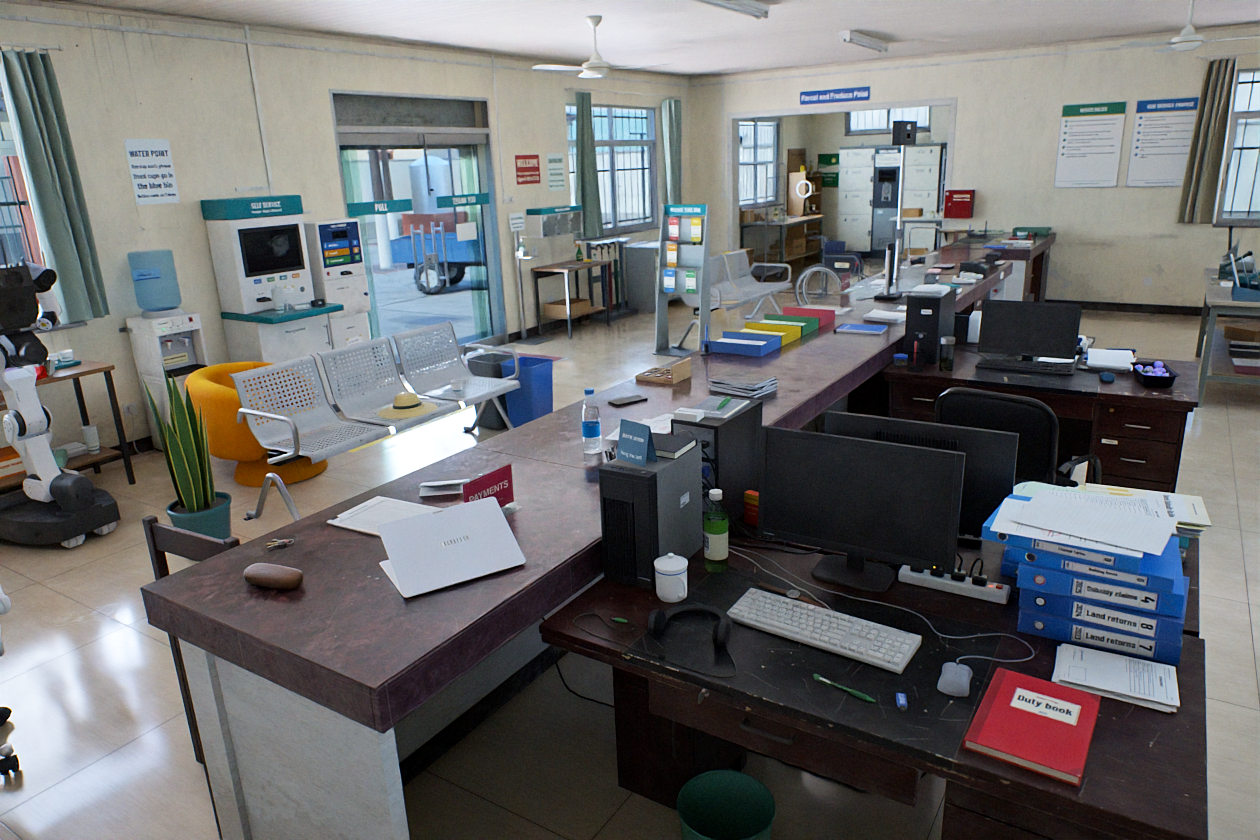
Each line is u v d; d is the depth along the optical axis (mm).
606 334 9216
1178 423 3660
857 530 2136
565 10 6045
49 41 5068
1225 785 2470
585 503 2468
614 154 10257
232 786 2090
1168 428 3686
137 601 3788
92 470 5521
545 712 2915
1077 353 4430
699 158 11602
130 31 5426
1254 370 5841
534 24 6602
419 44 7436
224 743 2051
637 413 3324
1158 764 1506
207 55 5877
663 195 11218
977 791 1807
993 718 1612
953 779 1550
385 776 1732
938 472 1996
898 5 6370
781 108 10808
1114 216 9167
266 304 6156
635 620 2042
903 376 4209
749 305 10659
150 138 5627
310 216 6732
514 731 2823
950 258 7631
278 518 4639
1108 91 8896
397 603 1941
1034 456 3233
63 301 5137
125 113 5477
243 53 6095
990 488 2162
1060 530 1875
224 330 6217
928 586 2136
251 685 1935
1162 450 3721
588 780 2587
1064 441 4555
